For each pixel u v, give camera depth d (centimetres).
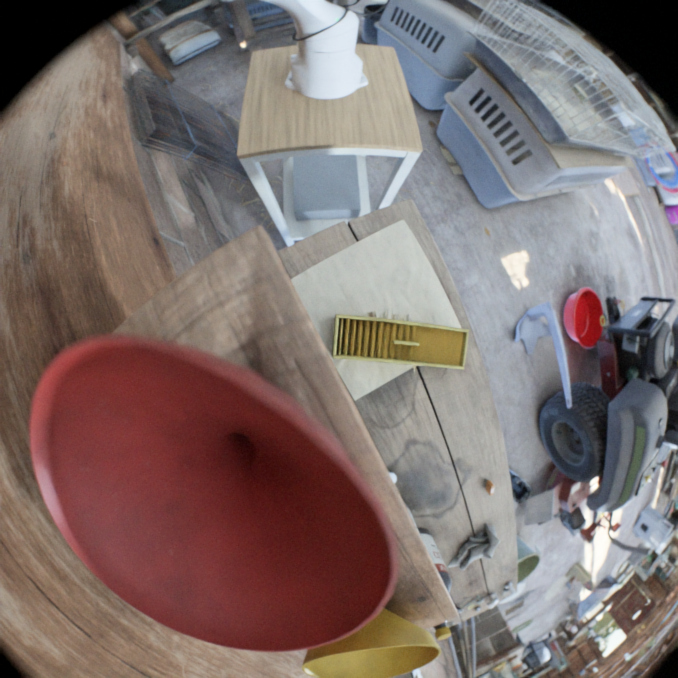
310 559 10.7
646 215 102.5
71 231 14.1
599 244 116.0
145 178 41.6
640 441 59.6
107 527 8.9
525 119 47.7
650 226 105.4
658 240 108.3
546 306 109.1
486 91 49.8
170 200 54.3
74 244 14.6
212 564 11.5
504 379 136.6
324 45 19.4
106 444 9.1
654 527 164.1
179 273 48.0
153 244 30.7
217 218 101.4
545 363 135.5
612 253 117.1
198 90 83.6
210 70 77.8
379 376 46.8
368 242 41.4
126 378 7.7
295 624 9.2
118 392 8.1
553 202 110.3
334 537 10.0
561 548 186.9
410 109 36.4
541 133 42.8
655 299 73.2
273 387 6.5
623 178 94.0
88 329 15.6
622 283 122.8
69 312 13.7
